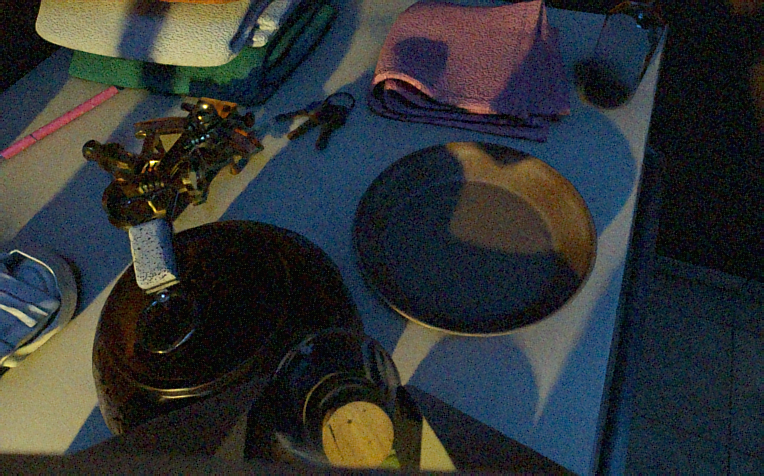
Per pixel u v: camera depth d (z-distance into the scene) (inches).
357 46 17.87
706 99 33.28
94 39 15.63
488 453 3.17
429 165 13.31
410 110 14.91
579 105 14.99
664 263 47.63
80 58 17.68
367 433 3.98
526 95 14.23
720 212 40.38
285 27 16.87
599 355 10.42
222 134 14.15
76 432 10.46
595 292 11.29
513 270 11.62
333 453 3.91
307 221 13.28
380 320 11.36
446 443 3.32
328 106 15.61
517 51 15.54
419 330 11.13
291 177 14.30
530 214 12.53
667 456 39.48
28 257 12.26
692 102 33.85
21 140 15.94
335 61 17.45
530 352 10.59
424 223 12.68
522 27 16.21
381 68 14.55
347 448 3.94
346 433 3.95
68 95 17.70
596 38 16.87
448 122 14.76
